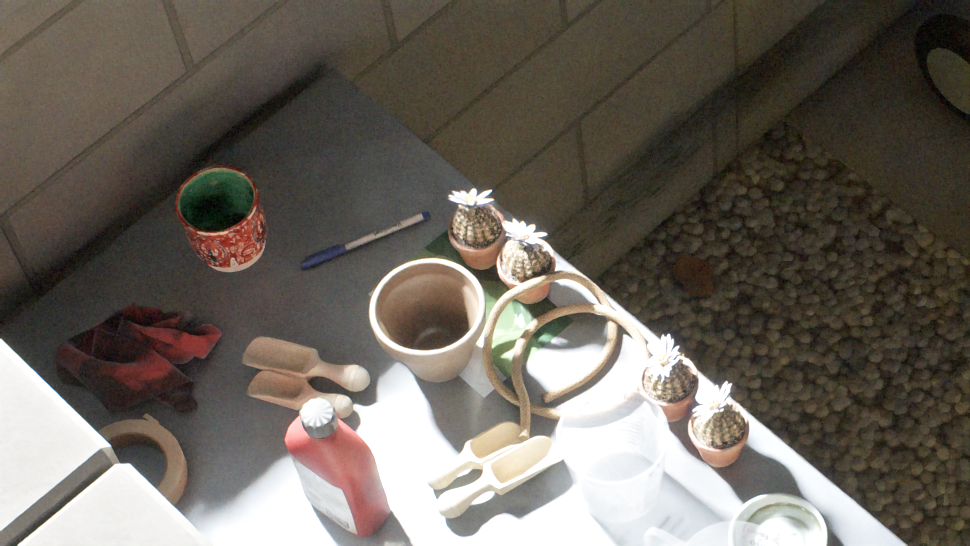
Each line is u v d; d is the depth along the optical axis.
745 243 3.593
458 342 2.385
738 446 2.379
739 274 3.568
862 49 3.751
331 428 2.249
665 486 2.415
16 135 2.377
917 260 3.572
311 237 2.565
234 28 2.531
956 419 3.444
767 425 3.447
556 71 3.091
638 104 3.315
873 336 3.512
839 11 3.603
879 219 3.608
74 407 2.474
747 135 3.638
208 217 2.557
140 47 2.435
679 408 2.409
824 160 3.661
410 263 2.429
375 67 2.776
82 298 2.536
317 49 2.668
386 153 2.615
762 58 3.510
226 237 2.477
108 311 2.527
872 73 3.735
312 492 2.365
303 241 2.563
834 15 3.599
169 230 2.574
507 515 2.404
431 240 2.560
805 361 3.495
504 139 3.102
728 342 3.513
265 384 2.473
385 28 2.741
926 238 3.590
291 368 2.485
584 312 2.514
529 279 2.475
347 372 2.455
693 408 2.457
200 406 2.471
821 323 3.525
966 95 3.604
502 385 2.463
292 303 2.527
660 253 3.588
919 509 3.378
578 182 3.328
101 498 1.950
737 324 3.527
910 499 3.386
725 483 2.415
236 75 2.586
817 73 3.684
